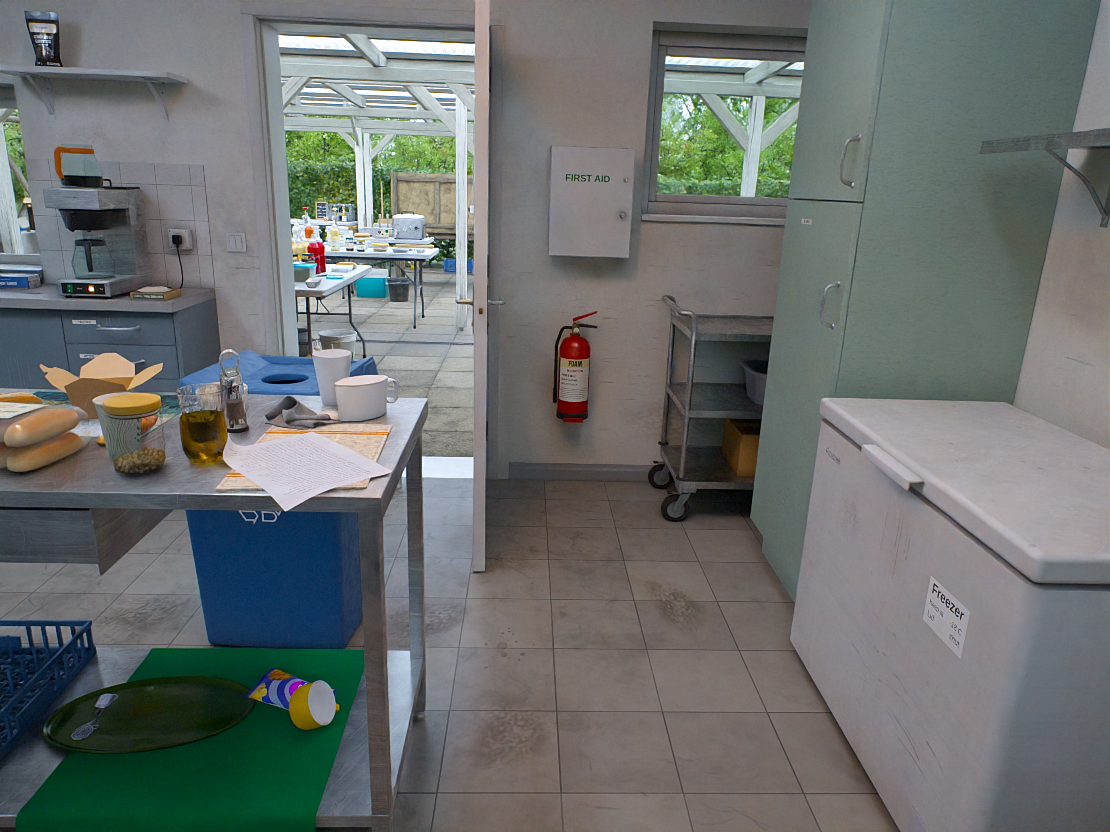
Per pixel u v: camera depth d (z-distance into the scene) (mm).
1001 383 2312
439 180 10340
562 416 3545
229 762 1627
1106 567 1274
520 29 3204
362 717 1779
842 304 2226
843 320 2240
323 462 1409
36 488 1262
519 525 3277
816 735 2067
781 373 2737
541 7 3183
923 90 2061
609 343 3610
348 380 1675
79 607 2544
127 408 1286
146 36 3163
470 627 2511
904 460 1723
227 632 2333
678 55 3439
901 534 1733
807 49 2554
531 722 2077
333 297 9366
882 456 1779
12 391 1802
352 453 1459
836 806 1829
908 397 2315
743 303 3577
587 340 3501
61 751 1642
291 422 1613
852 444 2005
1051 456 1763
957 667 1500
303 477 1336
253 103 3238
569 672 2297
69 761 1614
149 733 1696
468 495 3572
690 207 3615
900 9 2001
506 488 3671
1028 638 1315
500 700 2161
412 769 1896
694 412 3180
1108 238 1969
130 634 2406
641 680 2272
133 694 1820
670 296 3495
